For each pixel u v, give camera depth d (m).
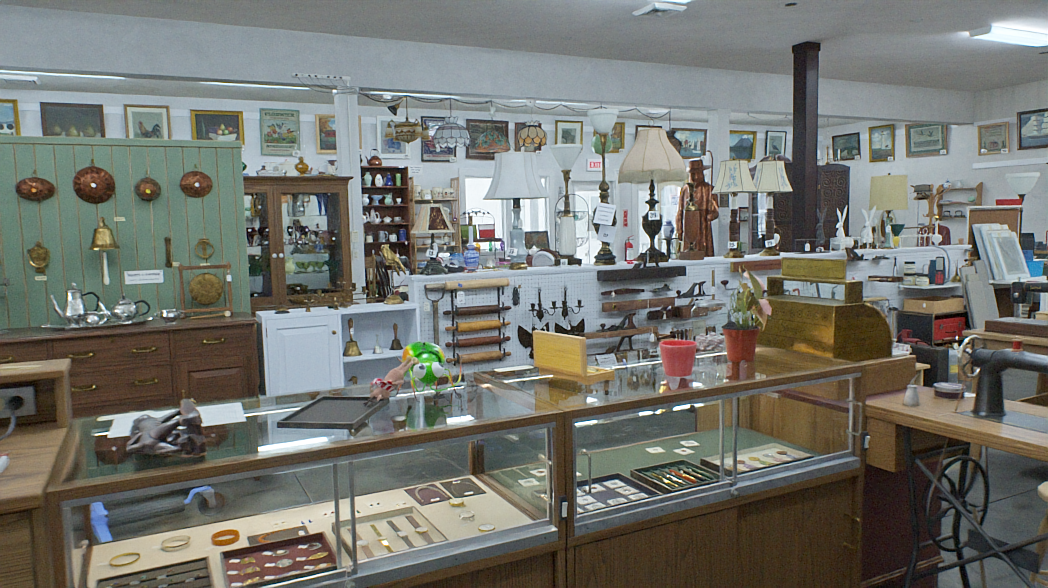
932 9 7.012
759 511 2.200
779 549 2.249
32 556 1.356
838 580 2.378
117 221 4.074
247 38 7.015
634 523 1.964
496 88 8.190
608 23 7.221
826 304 2.611
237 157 4.322
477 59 8.065
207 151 4.250
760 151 13.922
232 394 3.988
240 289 4.393
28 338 3.539
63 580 1.380
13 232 3.865
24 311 3.912
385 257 4.570
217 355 3.939
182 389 3.874
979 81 10.954
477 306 4.731
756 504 2.192
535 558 1.865
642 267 5.328
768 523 2.220
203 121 9.592
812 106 8.274
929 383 5.915
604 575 1.939
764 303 2.323
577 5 6.594
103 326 3.753
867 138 13.692
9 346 3.522
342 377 4.329
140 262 4.138
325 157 10.358
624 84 8.930
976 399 2.268
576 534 1.885
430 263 4.638
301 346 4.212
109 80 8.349
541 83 8.432
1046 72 10.371
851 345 2.624
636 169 5.217
